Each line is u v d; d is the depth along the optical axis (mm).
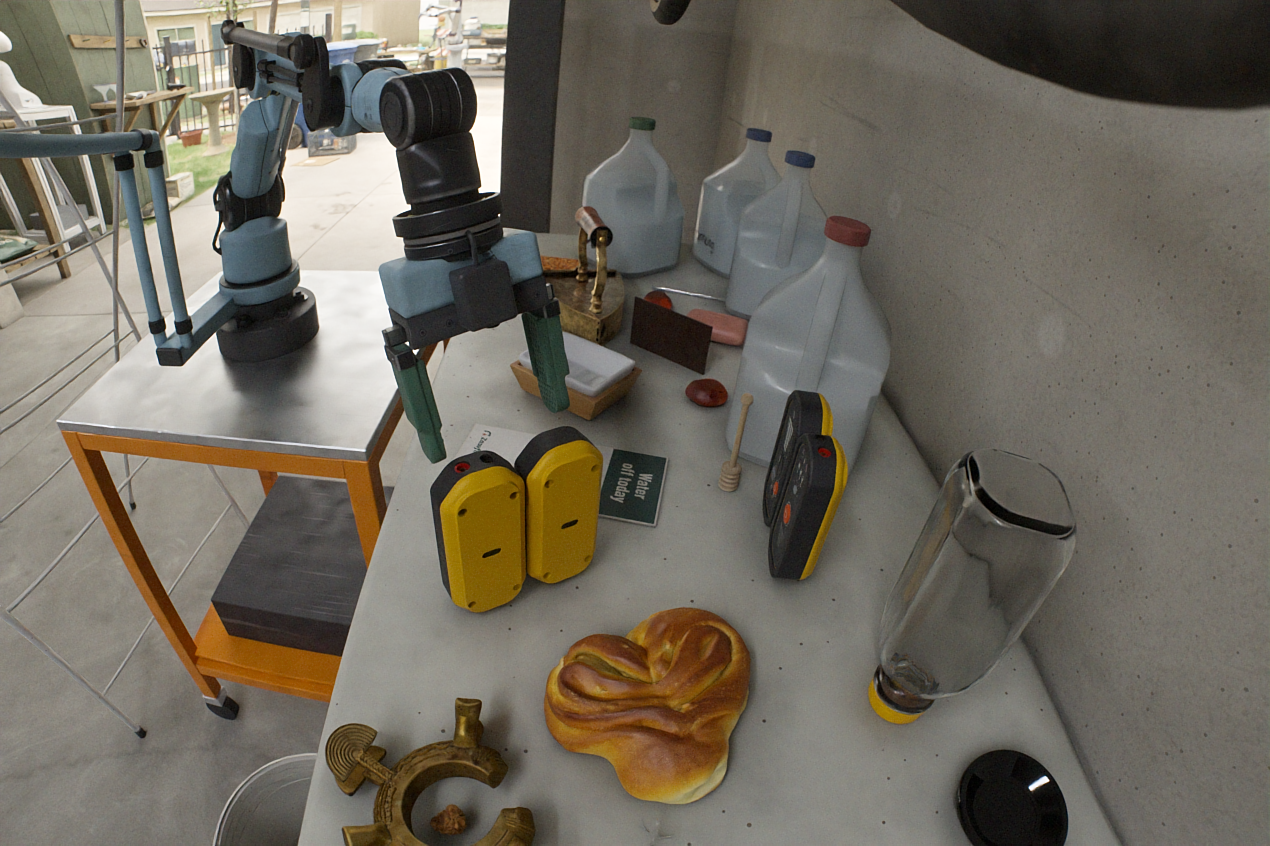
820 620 530
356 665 447
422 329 374
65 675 1036
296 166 4653
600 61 1902
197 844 845
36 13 2702
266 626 967
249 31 409
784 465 576
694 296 1054
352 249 3086
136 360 758
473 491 425
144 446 654
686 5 847
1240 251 313
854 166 992
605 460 677
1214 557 329
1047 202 521
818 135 1152
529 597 523
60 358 2054
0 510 1368
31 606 1149
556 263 1078
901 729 443
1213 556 330
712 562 576
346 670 442
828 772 413
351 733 356
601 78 1938
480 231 369
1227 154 317
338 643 983
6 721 937
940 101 704
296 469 674
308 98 374
